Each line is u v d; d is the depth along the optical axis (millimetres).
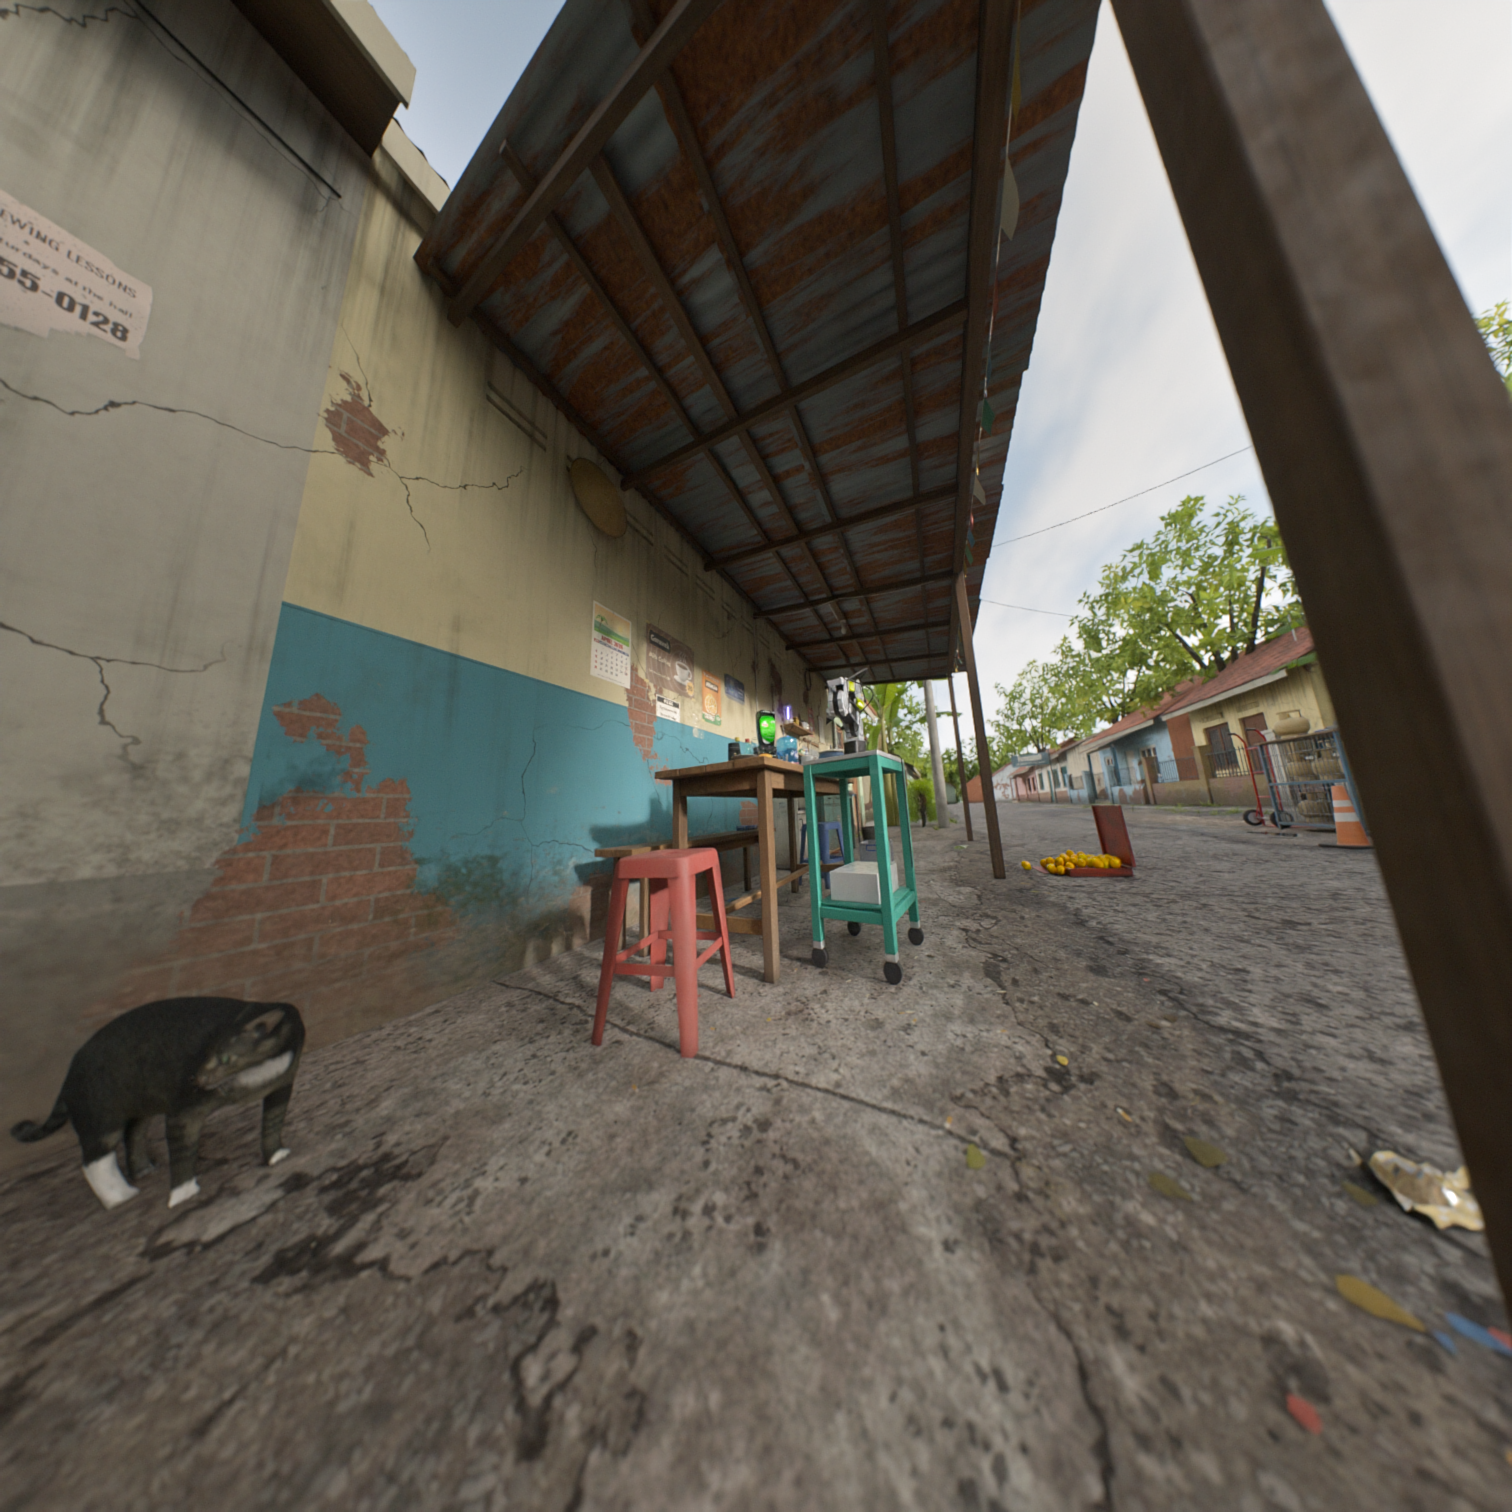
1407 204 277
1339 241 293
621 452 2300
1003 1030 944
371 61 1029
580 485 2065
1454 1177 508
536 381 1853
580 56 1037
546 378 1902
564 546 1999
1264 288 326
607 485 2151
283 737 1048
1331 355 287
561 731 1864
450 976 1341
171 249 956
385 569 1299
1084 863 2652
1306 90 313
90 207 857
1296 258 304
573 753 1913
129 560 862
